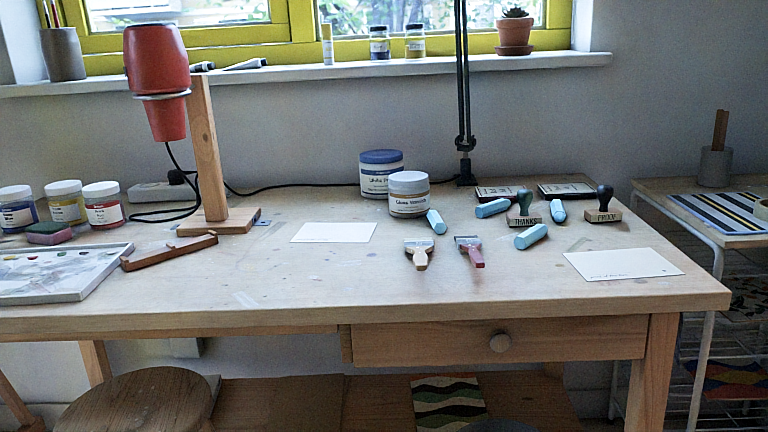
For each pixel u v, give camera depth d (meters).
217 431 1.333
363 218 1.110
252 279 0.860
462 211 1.118
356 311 0.763
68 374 1.611
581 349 0.826
